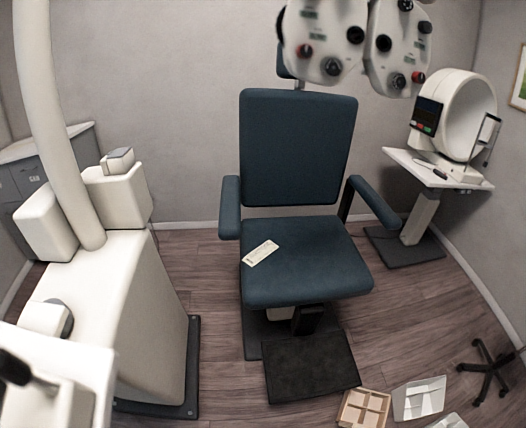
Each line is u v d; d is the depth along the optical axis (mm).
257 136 809
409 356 950
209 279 1368
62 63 814
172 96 1135
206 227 1766
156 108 1159
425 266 1504
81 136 1012
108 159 499
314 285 729
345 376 705
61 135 360
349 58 336
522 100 765
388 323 1136
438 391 696
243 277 760
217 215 1716
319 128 817
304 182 962
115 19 765
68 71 861
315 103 754
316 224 997
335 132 834
